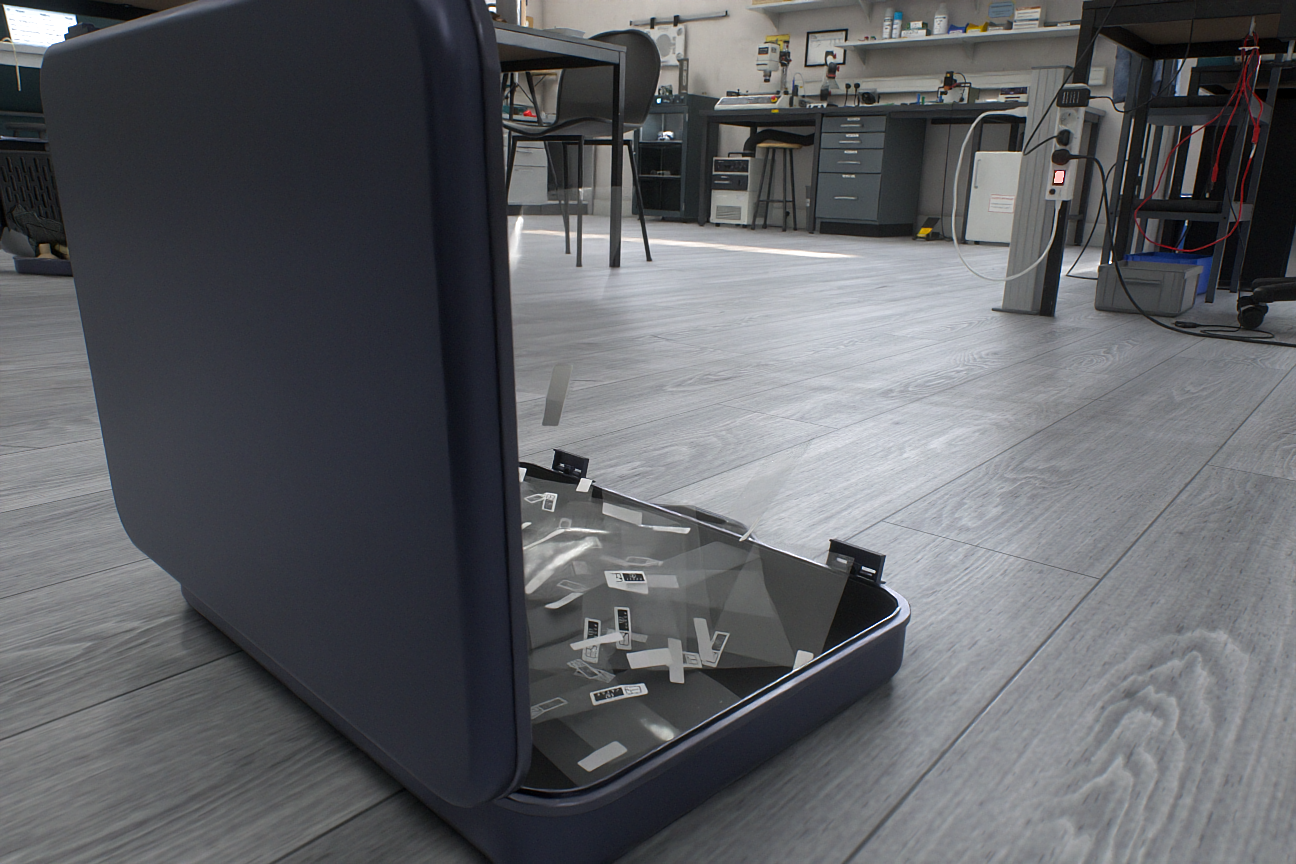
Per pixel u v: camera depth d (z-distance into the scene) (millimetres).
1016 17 5712
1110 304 2504
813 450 1092
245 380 421
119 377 556
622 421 1196
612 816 400
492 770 346
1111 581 747
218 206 402
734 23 7142
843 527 847
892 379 1516
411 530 341
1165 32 2458
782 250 4506
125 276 509
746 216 6637
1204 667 614
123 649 593
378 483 351
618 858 424
